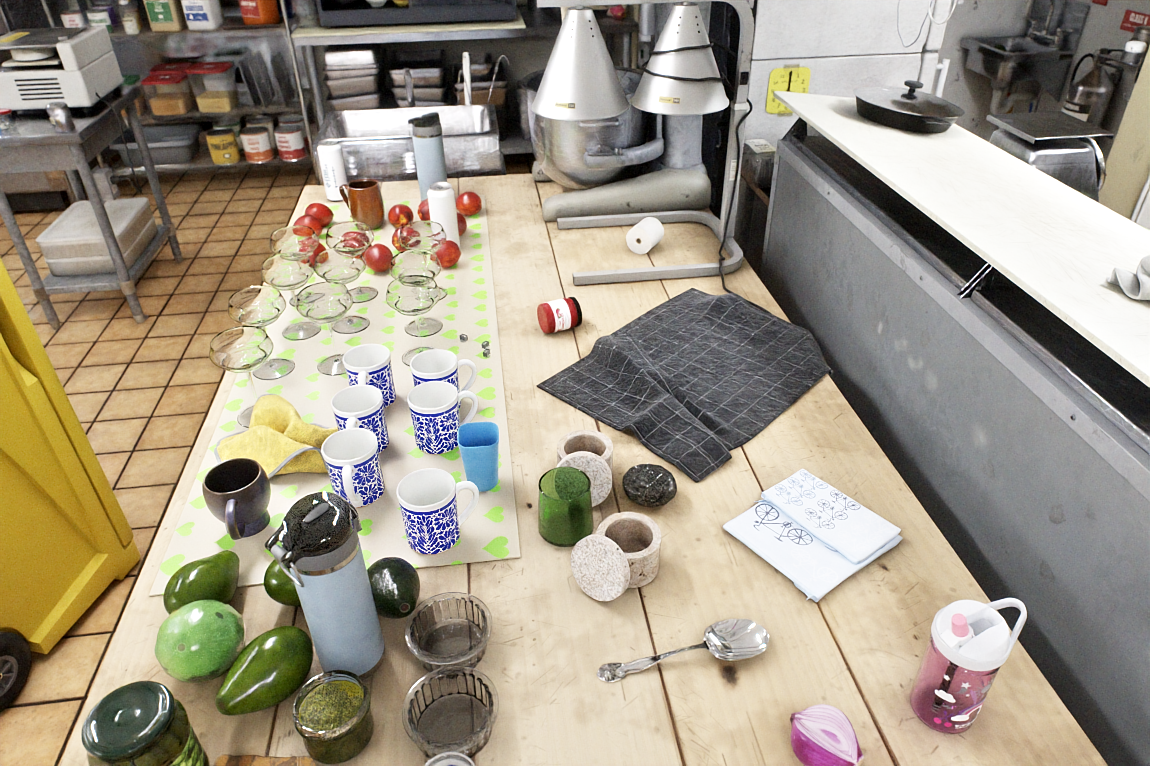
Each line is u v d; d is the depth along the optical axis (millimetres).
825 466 1311
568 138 2083
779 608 1070
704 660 1003
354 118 2696
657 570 1116
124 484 2602
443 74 4515
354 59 4402
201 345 3326
